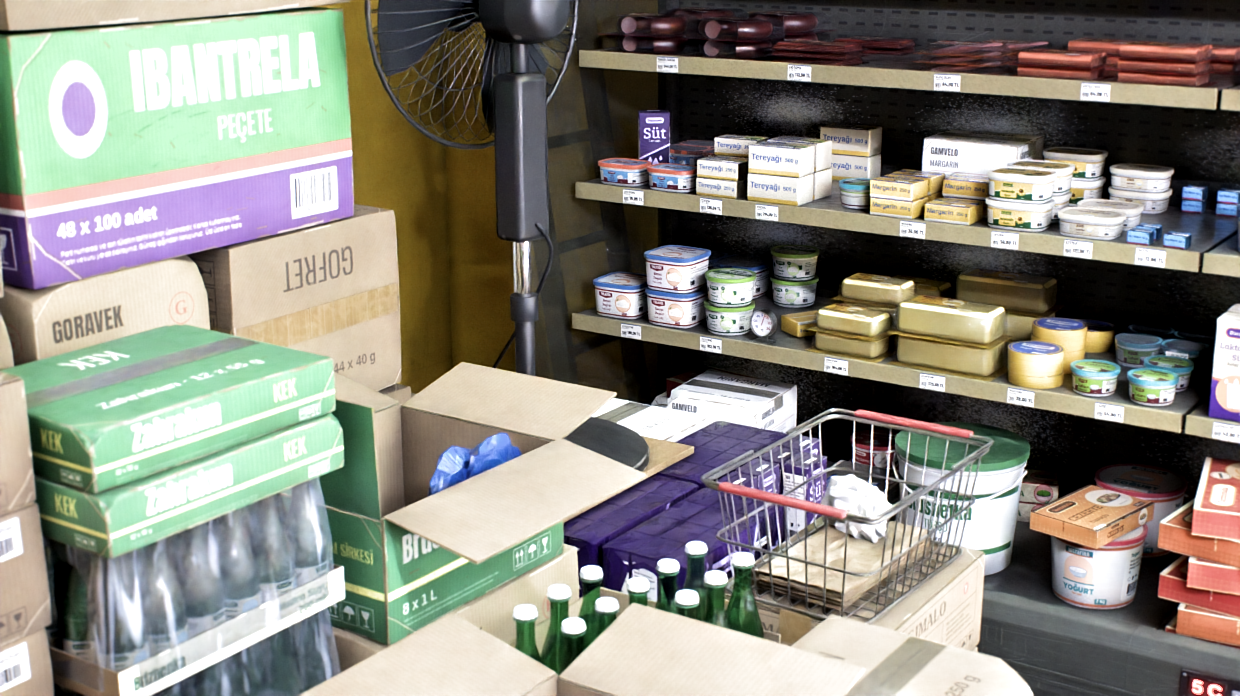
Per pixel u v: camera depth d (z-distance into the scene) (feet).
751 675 5.830
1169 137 11.497
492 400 7.899
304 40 7.977
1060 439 12.457
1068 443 12.428
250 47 7.698
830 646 6.622
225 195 7.699
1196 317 11.675
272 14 7.795
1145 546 11.608
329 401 6.370
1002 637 10.456
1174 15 11.292
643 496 8.482
